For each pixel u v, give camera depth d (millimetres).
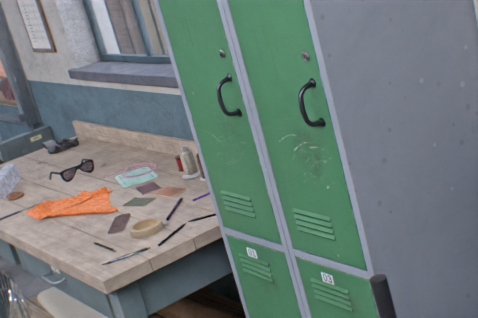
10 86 4452
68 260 2577
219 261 2649
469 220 2025
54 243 2747
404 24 1834
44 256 2708
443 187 1961
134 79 3378
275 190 2052
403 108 1860
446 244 1989
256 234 2207
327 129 1797
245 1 1850
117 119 3724
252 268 2291
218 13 1950
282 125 1922
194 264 2598
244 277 2352
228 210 2274
